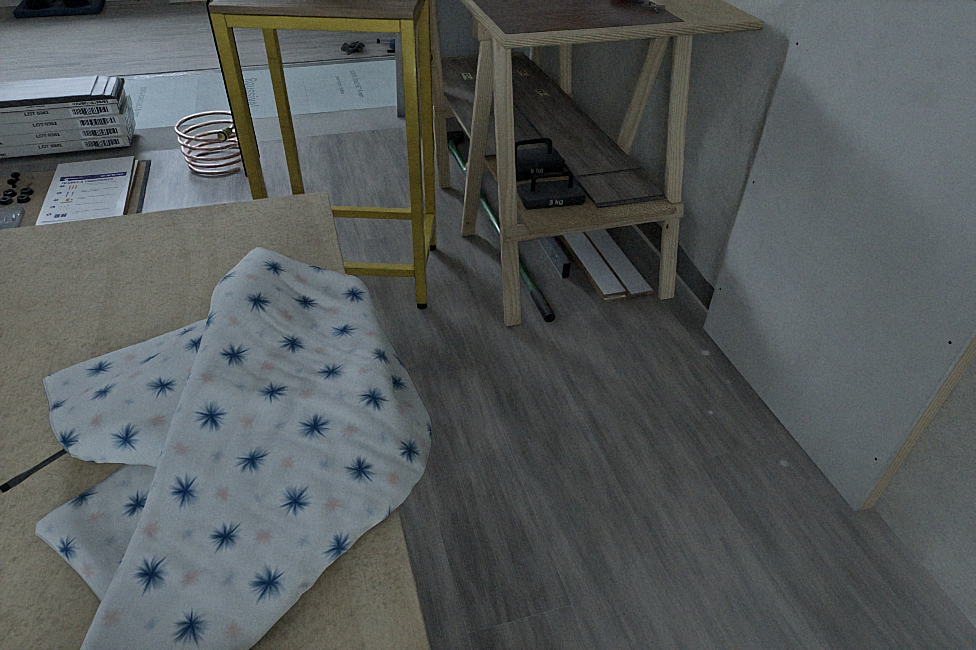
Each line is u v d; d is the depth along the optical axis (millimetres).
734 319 1654
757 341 1579
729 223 1688
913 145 1094
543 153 1822
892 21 1093
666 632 1171
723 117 1640
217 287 423
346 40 3561
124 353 432
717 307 1716
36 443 390
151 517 327
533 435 1507
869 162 1184
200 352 384
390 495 352
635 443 1495
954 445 1168
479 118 1752
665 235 1808
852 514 1363
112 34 3562
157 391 382
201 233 565
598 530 1323
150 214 586
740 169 1610
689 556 1284
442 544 1293
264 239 559
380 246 2077
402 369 455
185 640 289
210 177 2394
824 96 1258
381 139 2659
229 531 323
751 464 1456
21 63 3208
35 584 325
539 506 1363
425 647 305
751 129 1547
